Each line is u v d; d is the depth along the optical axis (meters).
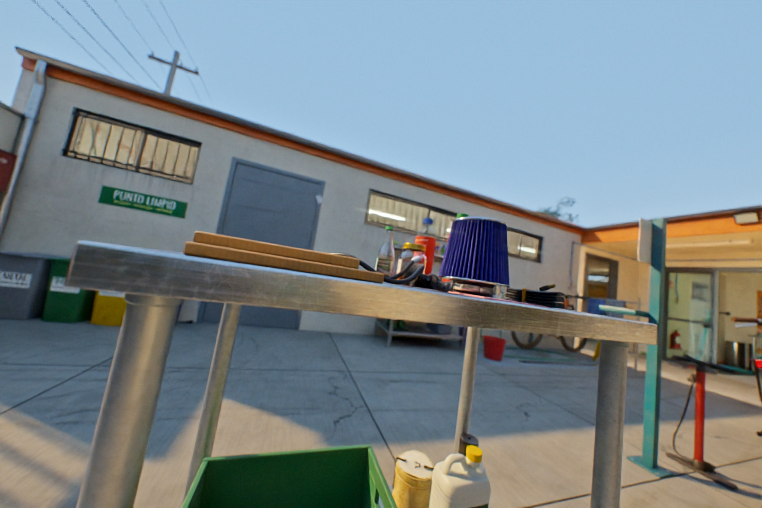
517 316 0.365
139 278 0.220
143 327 0.239
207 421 0.592
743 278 6.457
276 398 1.570
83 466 0.913
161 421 1.208
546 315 0.385
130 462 0.237
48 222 2.576
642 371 4.053
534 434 1.612
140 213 2.835
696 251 5.096
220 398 0.611
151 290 0.222
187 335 2.467
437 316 0.320
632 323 0.458
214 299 0.238
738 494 1.324
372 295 0.292
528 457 1.365
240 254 0.261
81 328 2.228
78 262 0.207
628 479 1.309
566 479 1.237
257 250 0.290
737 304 6.474
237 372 1.841
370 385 1.967
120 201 2.776
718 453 1.733
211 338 2.486
